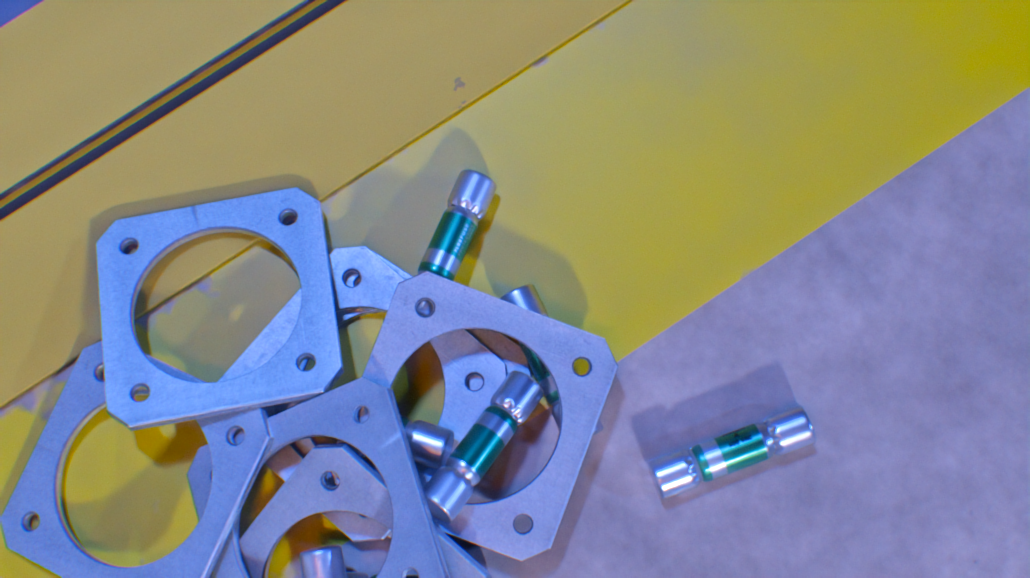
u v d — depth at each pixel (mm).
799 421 547
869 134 576
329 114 578
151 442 562
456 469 530
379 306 561
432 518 537
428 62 580
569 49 583
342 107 578
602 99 579
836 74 580
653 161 575
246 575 536
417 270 570
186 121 578
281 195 569
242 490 535
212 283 571
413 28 582
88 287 569
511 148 577
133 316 556
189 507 558
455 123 579
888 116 577
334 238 573
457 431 553
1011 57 580
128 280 558
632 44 583
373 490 528
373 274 563
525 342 543
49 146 574
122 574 539
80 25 581
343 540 555
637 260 570
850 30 582
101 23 581
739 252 570
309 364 566
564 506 540
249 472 535
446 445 540
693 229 571
